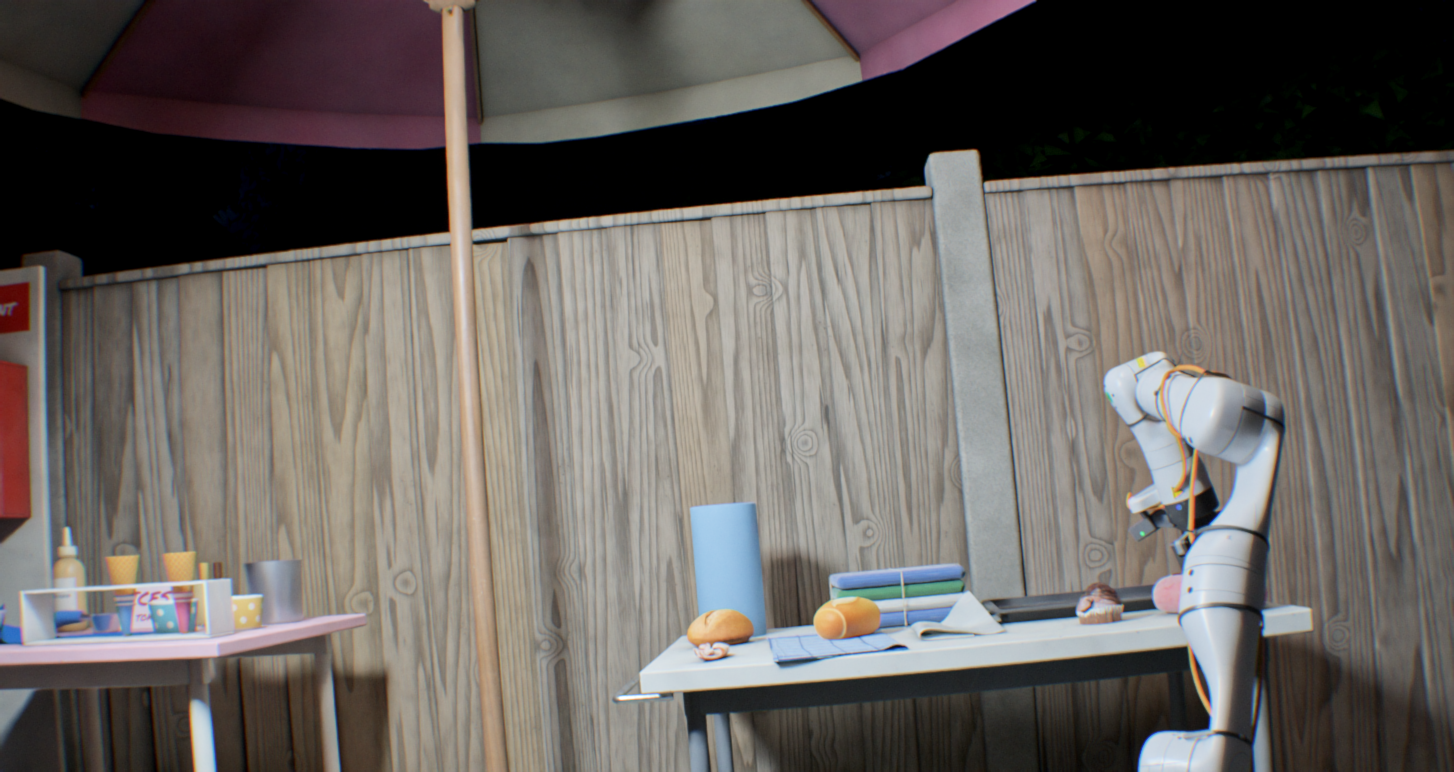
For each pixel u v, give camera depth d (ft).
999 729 7.526
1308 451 7.595
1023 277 7.834
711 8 10.510
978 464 7.690
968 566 7.697
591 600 7.768
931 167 7.898
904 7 10.110
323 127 10.993
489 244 8.044
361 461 7.963
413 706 7.782
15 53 9.009
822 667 5.498
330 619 6.850
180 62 10.028
